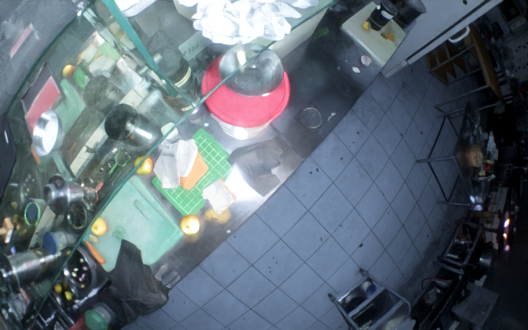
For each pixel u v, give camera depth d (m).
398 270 1.646
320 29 0.820
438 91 1.712
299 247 1.658
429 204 1.667
